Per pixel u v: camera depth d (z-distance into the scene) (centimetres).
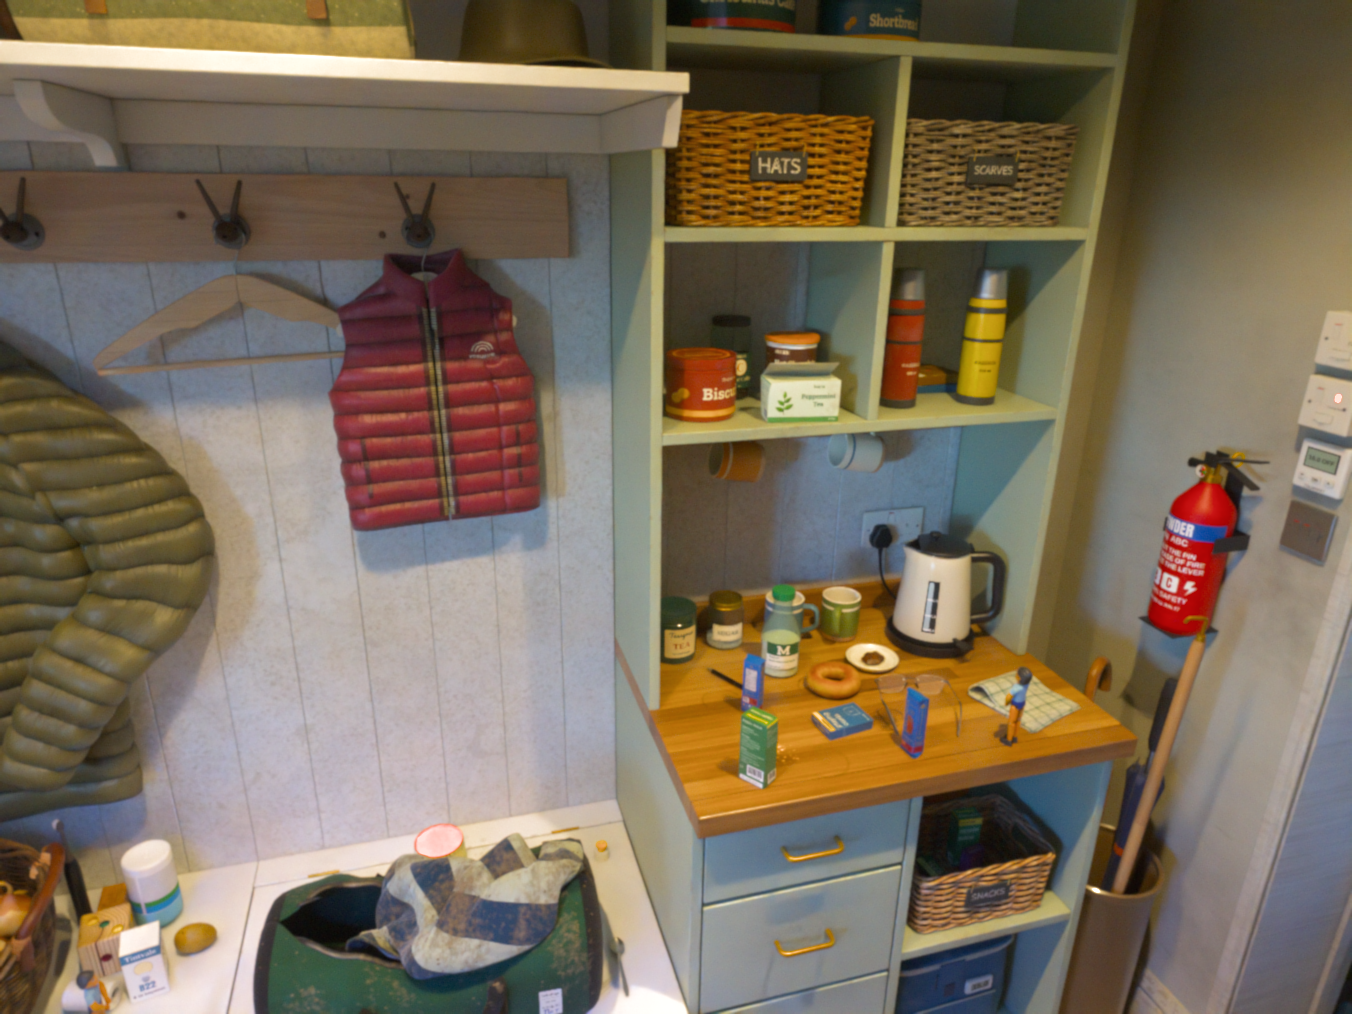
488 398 154.7
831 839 147.5
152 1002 150.4
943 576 176.7
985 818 185.1
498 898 137.5
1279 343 157.1
